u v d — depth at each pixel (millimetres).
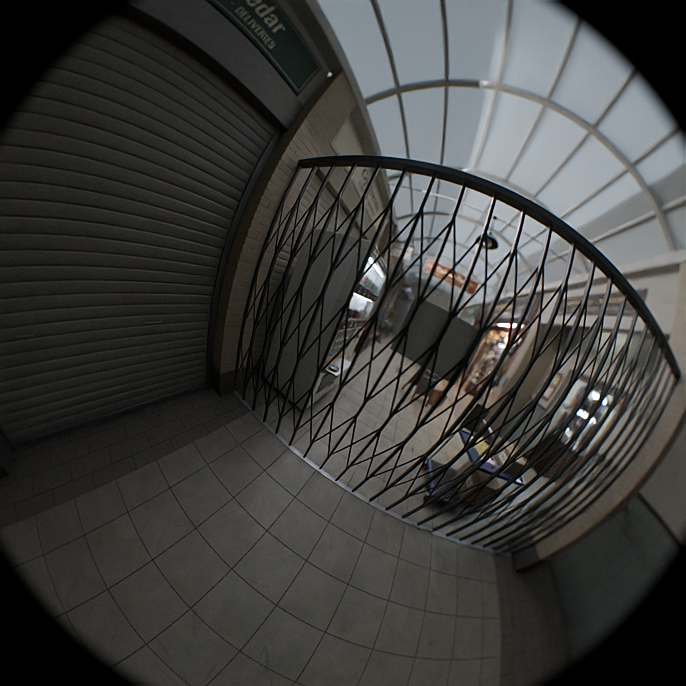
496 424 2371
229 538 450
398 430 2002
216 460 836
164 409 894
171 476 559
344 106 678
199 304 1010
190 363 1114
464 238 3257
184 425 907
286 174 845
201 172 529
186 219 633
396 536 731
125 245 399
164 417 844
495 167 1080
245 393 1431
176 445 744
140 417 701
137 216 386
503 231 2082
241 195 832
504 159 885
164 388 937
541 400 1713
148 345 736
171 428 817
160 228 529
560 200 691
